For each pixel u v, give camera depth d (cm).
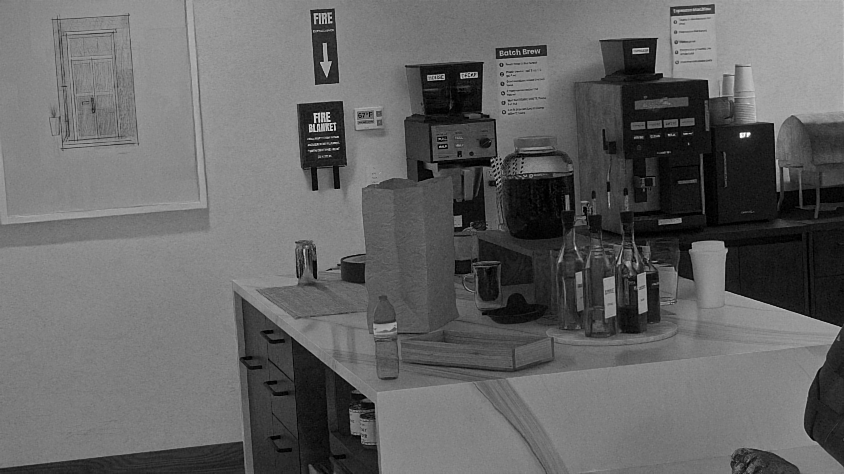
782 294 776.4
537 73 806.7
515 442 408.0
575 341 439.3
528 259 539.5
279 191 785.5
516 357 411.6
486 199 807.2
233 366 787.9
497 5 800.2
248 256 785.0
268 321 539.6
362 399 449.7
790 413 422.9
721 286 480.6
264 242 786.0
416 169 774.2
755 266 772.3
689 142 761.2
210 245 780.7
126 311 775.1
